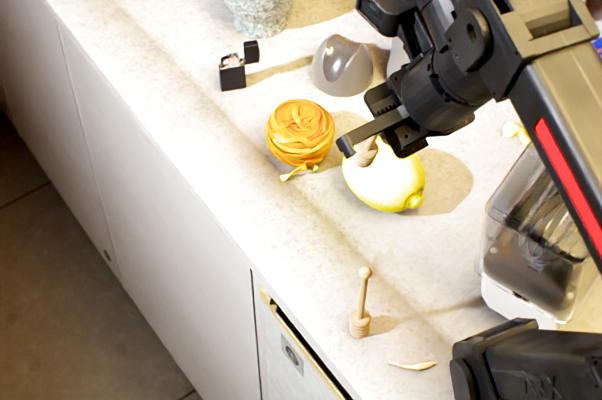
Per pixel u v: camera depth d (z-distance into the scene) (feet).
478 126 3.957
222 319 4.690
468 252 3.630
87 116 5.054
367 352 3.405
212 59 4.144
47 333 6.709
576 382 2.363
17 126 7.149
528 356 2.591
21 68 5.979
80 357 6.613
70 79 4.969
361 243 3.648
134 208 5.138
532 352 2.582
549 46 2.089
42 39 5.111
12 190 7.367
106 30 4.238
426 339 3.434
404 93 2.651
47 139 6.346
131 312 6.808
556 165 2.121
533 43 2.087
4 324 6.742
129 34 4.224
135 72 4.103
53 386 6.492
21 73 6.055
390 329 3.454
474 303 3.513
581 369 2.317
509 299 3.250
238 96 4.032
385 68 4.123
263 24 4.160
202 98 4.026
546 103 2.072
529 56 2.074
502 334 2.873
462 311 3.495
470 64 2.249
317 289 3.540
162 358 6.618
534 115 2.130
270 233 3.669
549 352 2.500
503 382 2.795
